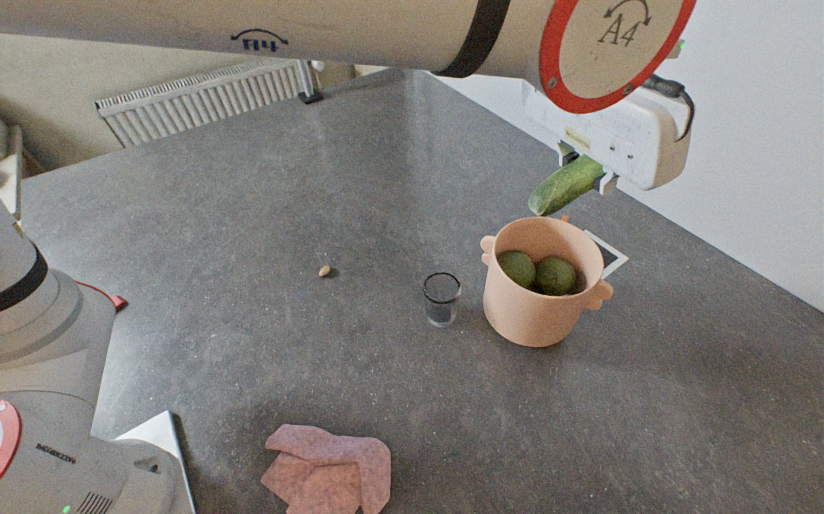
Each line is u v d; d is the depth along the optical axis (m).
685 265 0.695
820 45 0.493
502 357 0.582
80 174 0.902
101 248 0.744
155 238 0.760
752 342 0.593
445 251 0.726
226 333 0.616
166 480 0.454
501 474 0.479
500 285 0.513
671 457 0.489
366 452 0.454
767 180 0.607
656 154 0.305
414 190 0.846
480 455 0.493
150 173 0.901
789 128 0.556
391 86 1.176
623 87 0.193
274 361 0.583
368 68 1.785
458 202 0.818
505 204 0.811
